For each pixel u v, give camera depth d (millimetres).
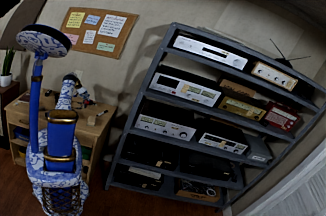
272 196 1666
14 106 1360
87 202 1819
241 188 1959
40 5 1058
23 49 1384
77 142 1266
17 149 1750
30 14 1108
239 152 1706
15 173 1696
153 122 1507
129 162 1756
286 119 1542
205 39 1467
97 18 1303
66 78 1174
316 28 1262
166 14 1322
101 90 1786
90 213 1733
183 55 1139
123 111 1937
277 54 1508
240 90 1630
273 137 1998
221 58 1179
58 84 1726
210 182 1891
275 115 1528
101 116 1674
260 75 1266
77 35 1397
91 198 1875
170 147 1926
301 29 1305
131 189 1992
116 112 1945
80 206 1443
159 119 1490
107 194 1988
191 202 2121
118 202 1957
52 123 828
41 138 1163
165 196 2054
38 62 700
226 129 1875
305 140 1547
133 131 1520
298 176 1481
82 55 1546
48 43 581
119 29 1391
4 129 1652
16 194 1520
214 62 1164
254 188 1973
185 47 1135
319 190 1276
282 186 1588
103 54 1541
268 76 1264
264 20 1304
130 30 1400
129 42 1488
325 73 1462
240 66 1210
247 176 2178
